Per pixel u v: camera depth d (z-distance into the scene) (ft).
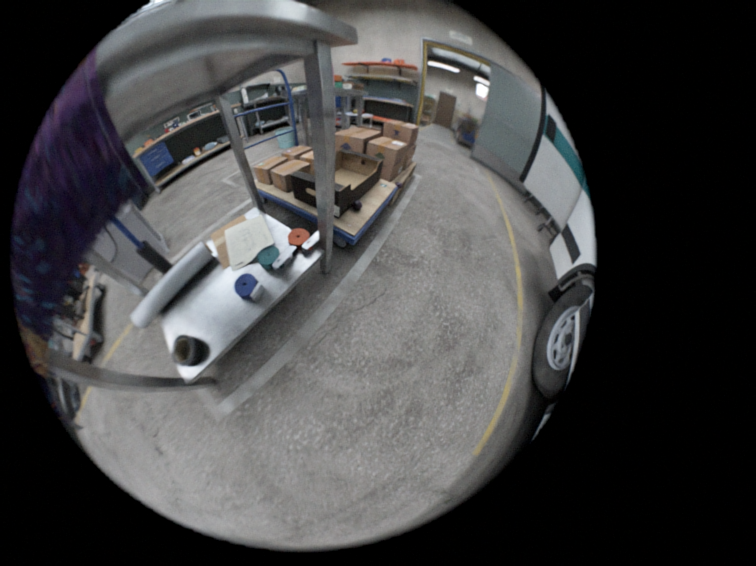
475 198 3.433
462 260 2.279
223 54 0.263
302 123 3.508
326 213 1.486
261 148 7.389
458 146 7.972
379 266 2.505
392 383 1.462
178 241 3.597
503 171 4.379
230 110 1.389
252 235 2.306
